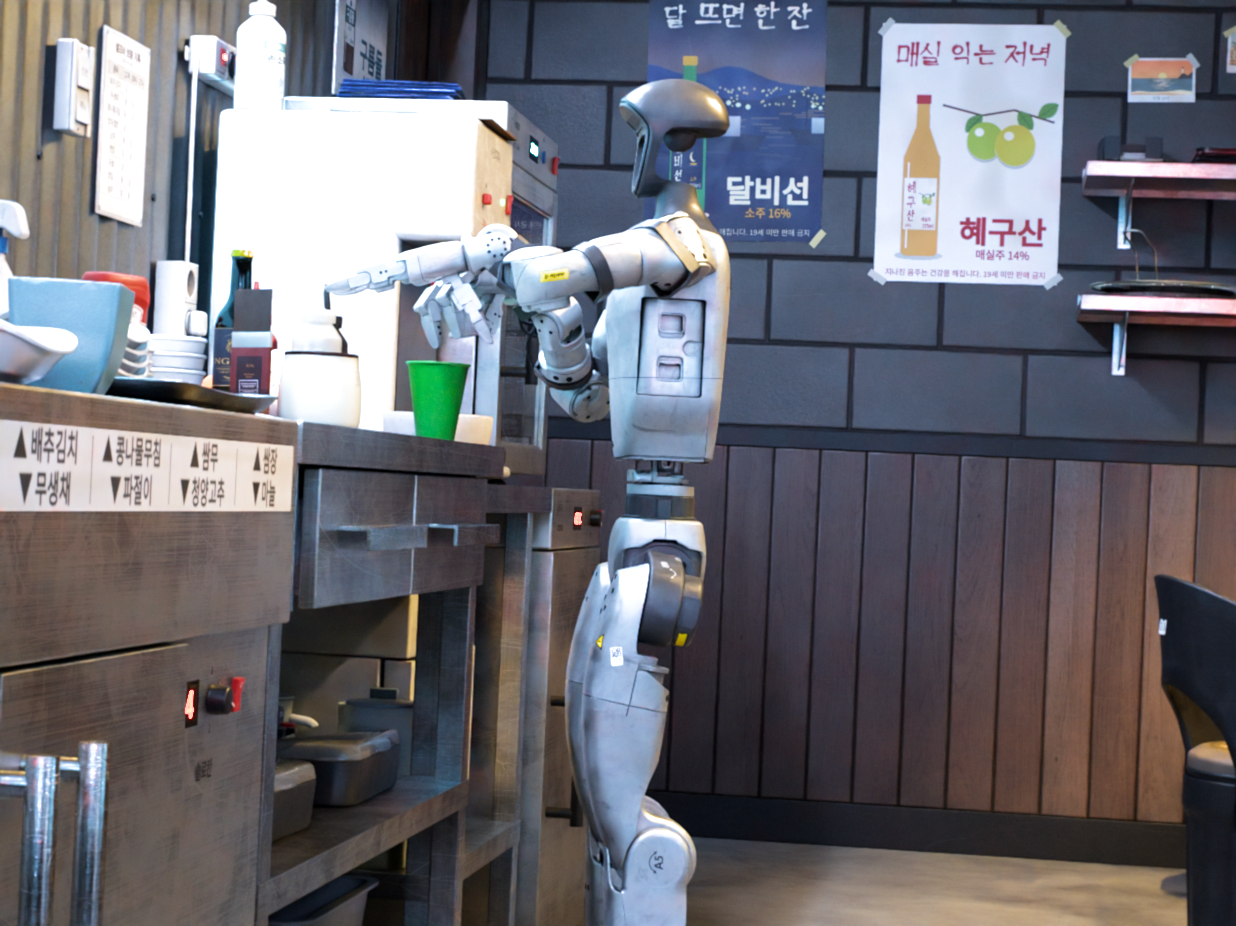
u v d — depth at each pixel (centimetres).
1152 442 590.2
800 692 600.4
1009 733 593.2
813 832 599.3
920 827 595.7
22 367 177.0
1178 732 587.6
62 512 181.2
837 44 602.2
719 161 605.5
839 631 599.3
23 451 173.2
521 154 429.4
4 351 174.1
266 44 391.2
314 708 362.7
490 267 315.6
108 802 193.4
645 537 319.2
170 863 208.7
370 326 385.1
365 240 385.5
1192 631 408.7
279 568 236.7
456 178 383.7
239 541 223.9
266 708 244.4
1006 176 595.6
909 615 597.1
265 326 279.3
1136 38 592.2
